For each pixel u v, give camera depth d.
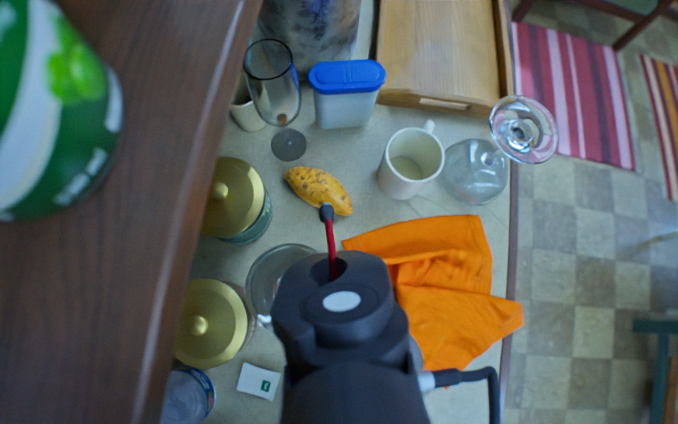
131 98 0.117
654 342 1.312
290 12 0.413
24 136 0.067
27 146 0.069
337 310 0.159
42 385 0.092
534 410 1.252
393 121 0.556
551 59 1.653
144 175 0.110
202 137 0.115
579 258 1.406
